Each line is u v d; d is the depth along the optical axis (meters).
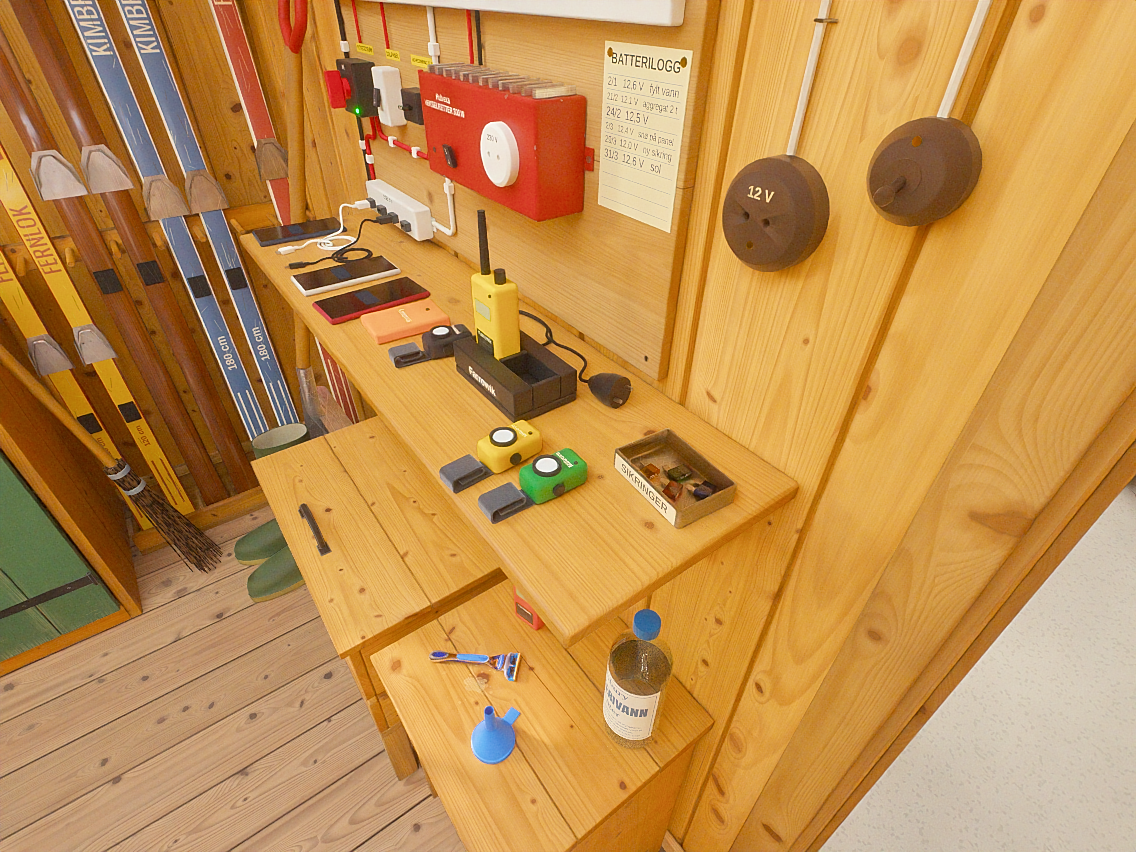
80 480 1.514
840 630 0.561
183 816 1.173
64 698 1.362
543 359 0.623
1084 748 1.289
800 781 0.677
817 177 0.413
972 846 1.142
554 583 0.441
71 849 1.128
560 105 0.541
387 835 1.149
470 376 0.648
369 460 1.250
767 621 0.656
